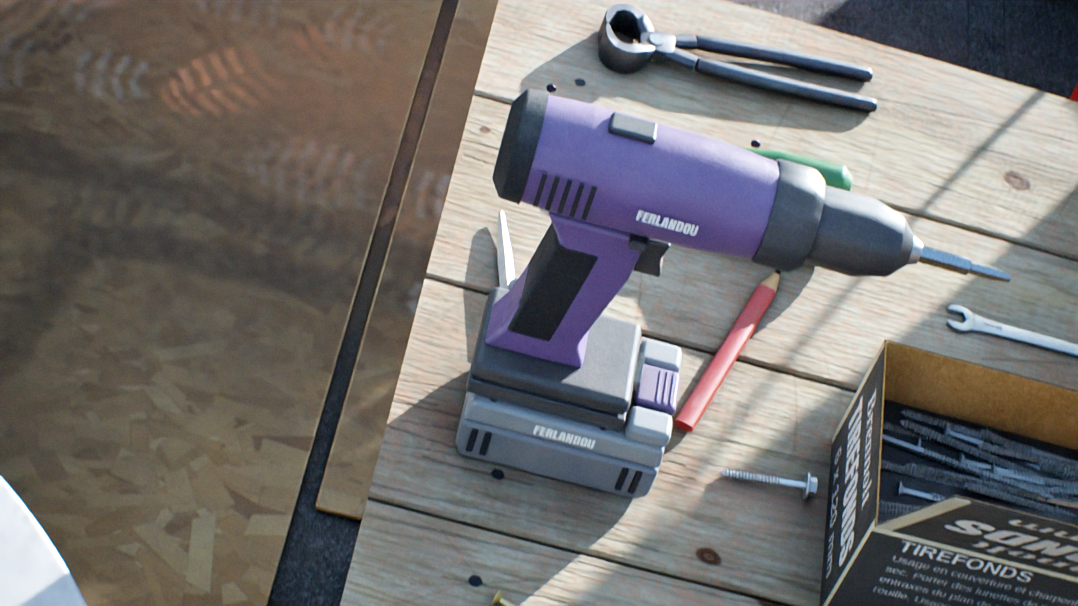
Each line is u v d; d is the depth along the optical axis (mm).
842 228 1068
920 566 1140
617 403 1167
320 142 2550
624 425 1190
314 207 2476
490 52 1451
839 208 1069
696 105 1462
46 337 2261
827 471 1267
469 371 1257
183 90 2558
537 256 1139
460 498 1193
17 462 2145
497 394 1175
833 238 1068
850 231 1068
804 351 1329
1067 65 3012
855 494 1184
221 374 2282
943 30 2998
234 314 2342
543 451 1198
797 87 1482
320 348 2337
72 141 2461
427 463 1204
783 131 1465
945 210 1449
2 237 2340
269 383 2289
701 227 1062
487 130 1399
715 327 1326
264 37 2653
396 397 1231
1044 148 1519
